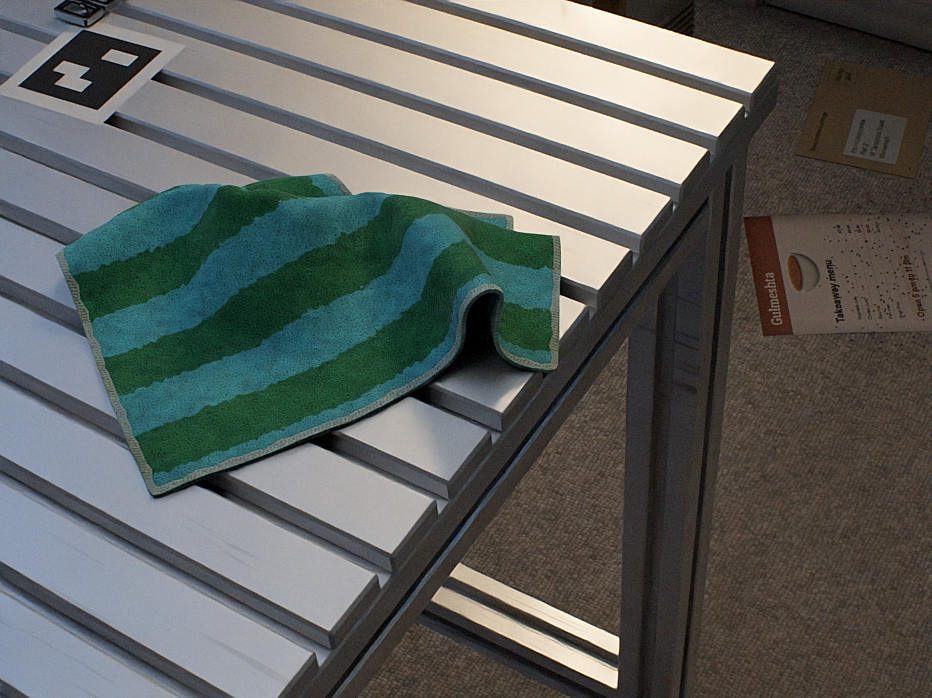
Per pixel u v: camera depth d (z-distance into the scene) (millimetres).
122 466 606
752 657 1463
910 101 2047
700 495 1012
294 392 626
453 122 760
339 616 551
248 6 831
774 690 1436
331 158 733
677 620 1078
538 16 806
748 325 1773
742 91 752
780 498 1596
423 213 649
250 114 762
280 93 772
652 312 868
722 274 859
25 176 740
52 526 587
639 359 903
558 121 742
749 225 1892
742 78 758
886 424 1656
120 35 820
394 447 605
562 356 646
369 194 672
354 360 635
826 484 1604
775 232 1880
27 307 692
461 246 627
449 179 727
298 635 560
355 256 661
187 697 544
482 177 716
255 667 537
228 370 636
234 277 650
